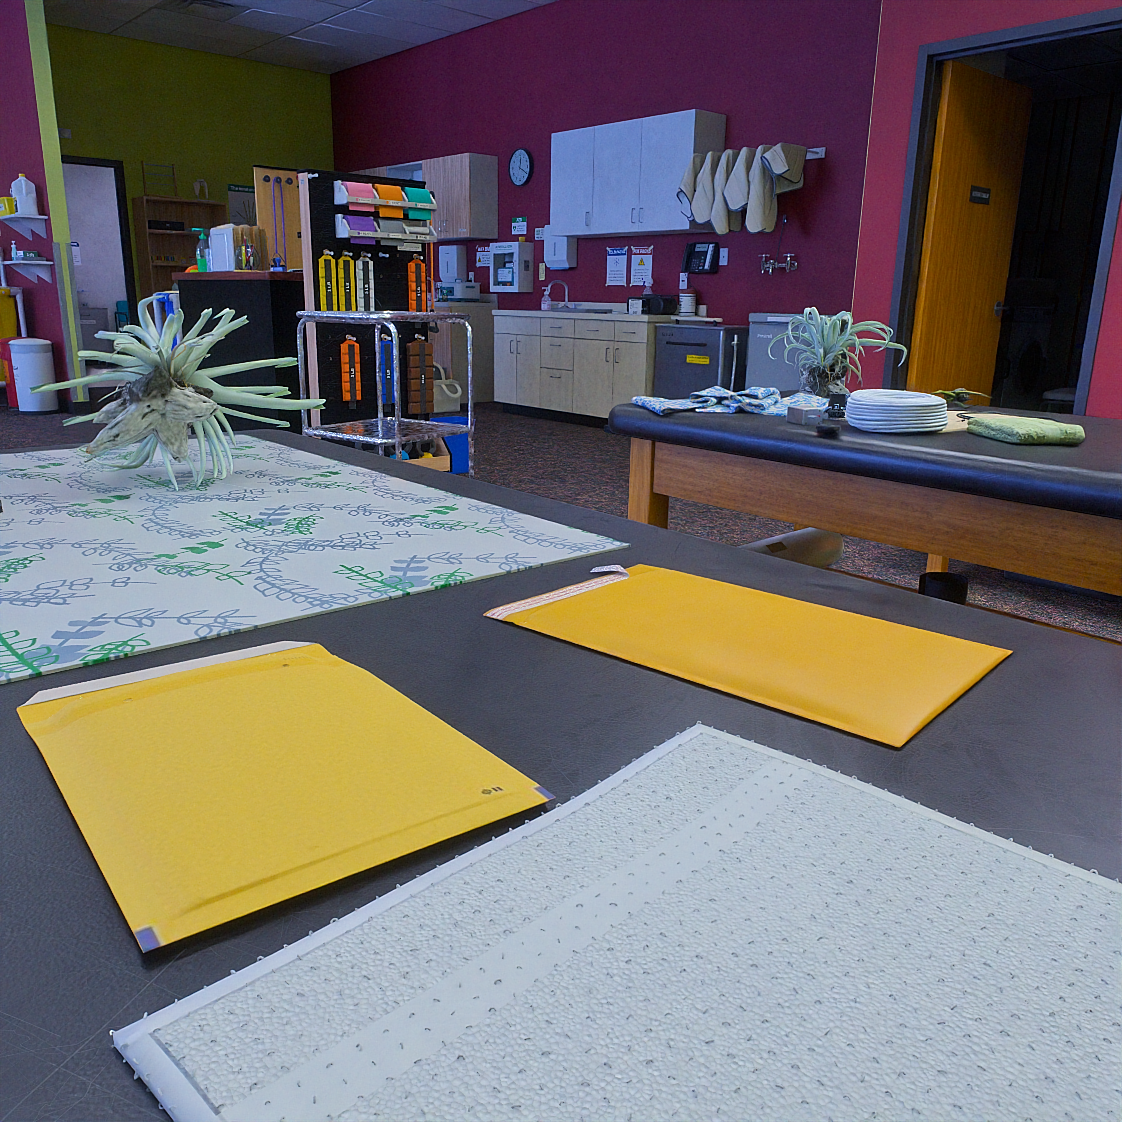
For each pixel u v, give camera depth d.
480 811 0.400
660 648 0.586
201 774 0.417
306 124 10.328
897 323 4.845
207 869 0.354
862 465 1.573
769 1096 0.261
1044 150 8.502
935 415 1.613
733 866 0.367
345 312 3.784
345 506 0.981
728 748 0.463
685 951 0.318
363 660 0.578
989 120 4.919
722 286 6.877
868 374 5.026
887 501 1.597
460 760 0.442
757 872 0.363
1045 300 8.338
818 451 1.633
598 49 7.395
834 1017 0.290
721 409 1.895
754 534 4.097
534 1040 0.279
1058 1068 0.273
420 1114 0.253
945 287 4.989
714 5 6.533
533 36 7.911
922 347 4.966
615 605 0.656
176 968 0.313
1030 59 7.046
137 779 0.415
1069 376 8.658
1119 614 3.125
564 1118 0.253
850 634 0.608
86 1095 0.263
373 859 0.366
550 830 0.389
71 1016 0.292
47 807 0.408
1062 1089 0.265
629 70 7.196
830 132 6.040
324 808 0.396
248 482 1.094
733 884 0.355
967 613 0.696
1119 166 3.985
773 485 1.768
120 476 1.114
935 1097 0.262
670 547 0.858
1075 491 1.328
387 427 3.834
